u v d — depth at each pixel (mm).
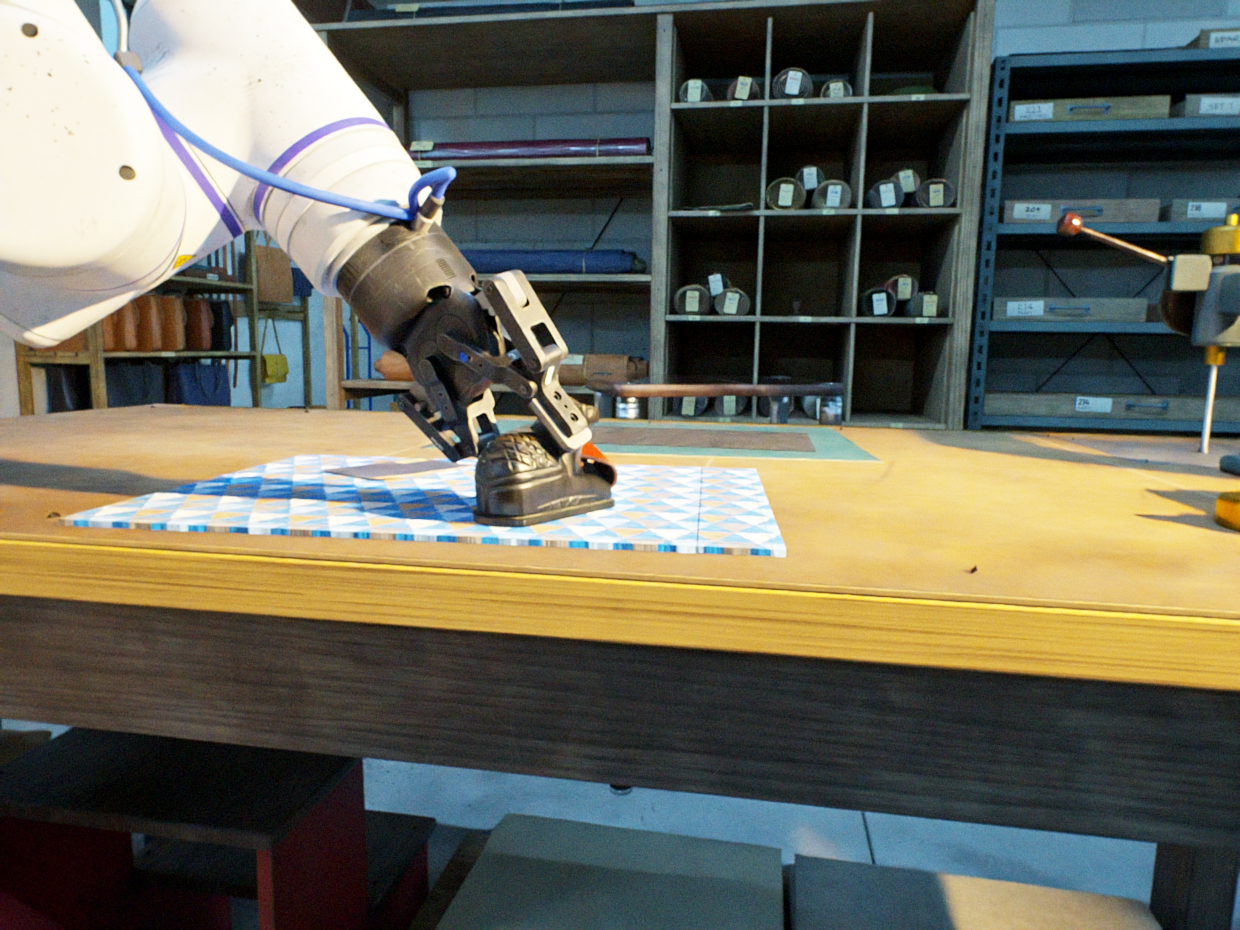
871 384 2968
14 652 554
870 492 634
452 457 542
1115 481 709
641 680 479
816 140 2735
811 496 613
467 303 484
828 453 859
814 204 2430
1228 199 2362
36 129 316
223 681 528
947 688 449
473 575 413
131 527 472
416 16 2595
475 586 413
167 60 481
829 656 387
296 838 896
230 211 496
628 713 484
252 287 4684
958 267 2317
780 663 464
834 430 1104
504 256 2608
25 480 626
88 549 450
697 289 2461
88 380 3765
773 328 3001
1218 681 359
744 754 475
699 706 475
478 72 2898
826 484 669
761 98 2899
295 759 980
